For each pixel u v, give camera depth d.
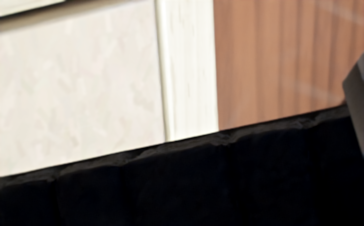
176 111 0.263
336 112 0.147
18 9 0.229
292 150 0.140
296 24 0.285
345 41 0.296
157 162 0.143
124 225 0.145
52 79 0.237
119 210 0.145
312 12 0.285
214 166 0.142
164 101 0.261
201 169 0.142
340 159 0.139
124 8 0.238
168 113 0.263
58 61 0.236
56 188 0.146
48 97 0.239
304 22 0.286
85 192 0.145
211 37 0.257
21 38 0.229
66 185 0.145
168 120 0.264
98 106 0.247
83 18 0.234
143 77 0.249
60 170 0.159
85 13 0.234
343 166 0.139
